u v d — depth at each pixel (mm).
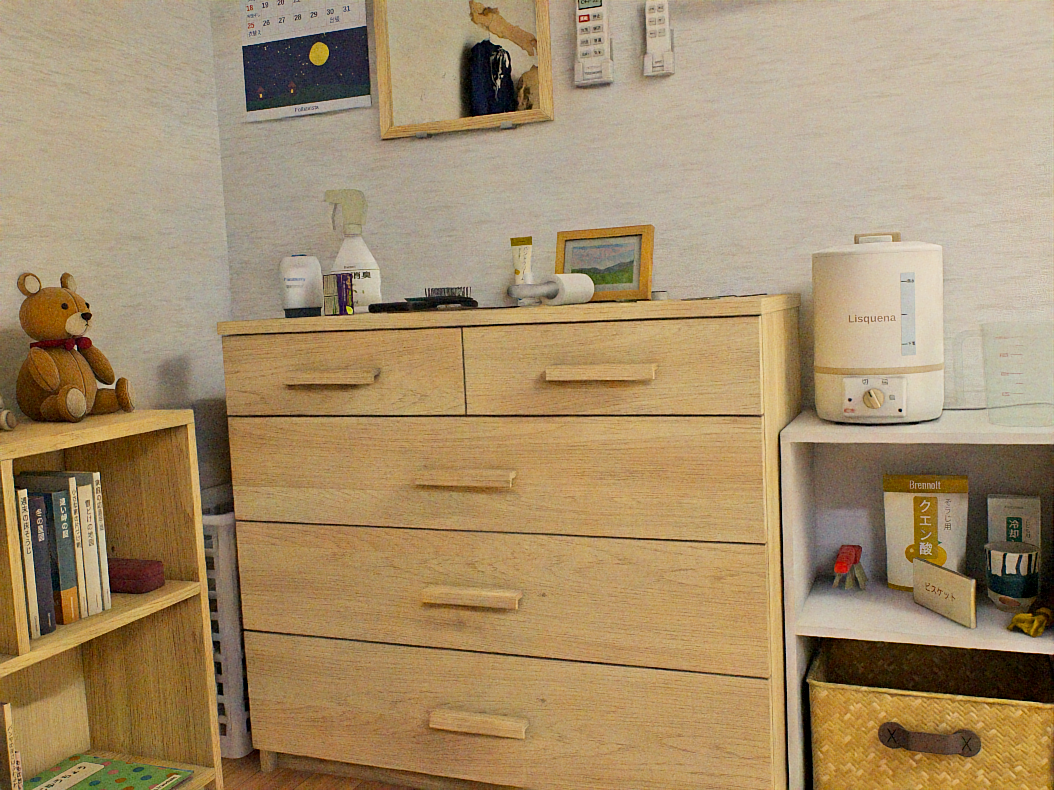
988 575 1632
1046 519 1729
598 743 1624
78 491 1580
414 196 2133
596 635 1606
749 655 1518
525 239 1948
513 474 1615
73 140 1914
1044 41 1679
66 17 1901
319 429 1757
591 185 1989
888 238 1630
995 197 1730
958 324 1772
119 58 2023
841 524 1855
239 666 1953
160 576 1734
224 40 2266
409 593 1724
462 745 1717
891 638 1560
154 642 1819
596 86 1965
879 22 1768
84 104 1939
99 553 1615
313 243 2235
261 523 1823
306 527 1788
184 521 1765
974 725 1544
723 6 1862
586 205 1997
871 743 1604
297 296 1845
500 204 2064
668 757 1582
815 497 1867
